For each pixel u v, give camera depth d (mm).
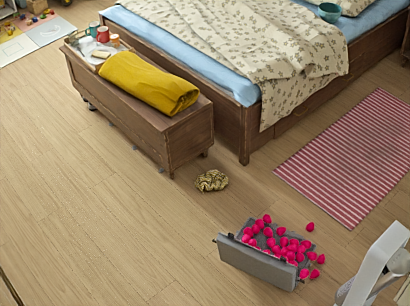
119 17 3134
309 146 2866
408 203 2525
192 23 2882
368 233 2400
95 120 3115
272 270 1990
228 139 2776
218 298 2179
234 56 2600
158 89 2424
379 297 2126
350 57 3054
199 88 2732
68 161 2853
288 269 1922
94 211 2573
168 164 2567
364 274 1624
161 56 2886
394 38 3457
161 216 2539
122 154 2881
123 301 2176
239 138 2674
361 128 2970
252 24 2799
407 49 3408
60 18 4161
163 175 2749
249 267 2117
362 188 2615
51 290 2216
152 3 3175
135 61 2633
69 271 2297
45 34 3966
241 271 2281
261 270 2065
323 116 3068
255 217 2513
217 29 2816
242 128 2574
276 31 2658
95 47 2931
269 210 2543
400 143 2862
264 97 2519
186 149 2607
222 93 2587
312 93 2877
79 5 4341
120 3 3212
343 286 1923
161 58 2900
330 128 2974
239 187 2666
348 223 2446
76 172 2785
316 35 2669
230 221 2501
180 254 2364
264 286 2215
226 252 2114
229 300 2169
